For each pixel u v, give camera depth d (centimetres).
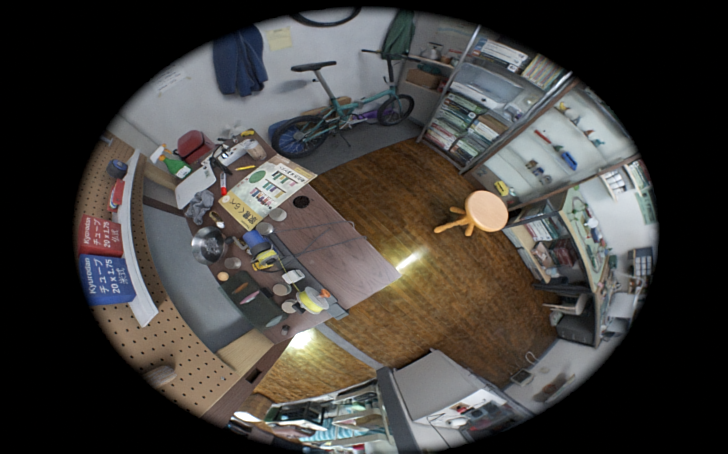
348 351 98.0
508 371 90.4
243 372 19.5
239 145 48.4
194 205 41.6
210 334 28.0
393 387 65.4
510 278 118.9
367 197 127.4
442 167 140.3
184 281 34.9
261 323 38.6
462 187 136.4
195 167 49.5
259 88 55.7
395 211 126.1
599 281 52.0
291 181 49.4
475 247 123.5
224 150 47.1
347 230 47.1
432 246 121.4
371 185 130.1
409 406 45.0
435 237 123.2
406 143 145.0
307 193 49.0
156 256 29.1
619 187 29.8
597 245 58.6
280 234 45.6
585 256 54.7
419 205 128.6
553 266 106.3
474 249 123.1
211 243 41.2
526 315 110.3
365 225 122.0
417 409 40.2
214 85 39.0
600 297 46.5
